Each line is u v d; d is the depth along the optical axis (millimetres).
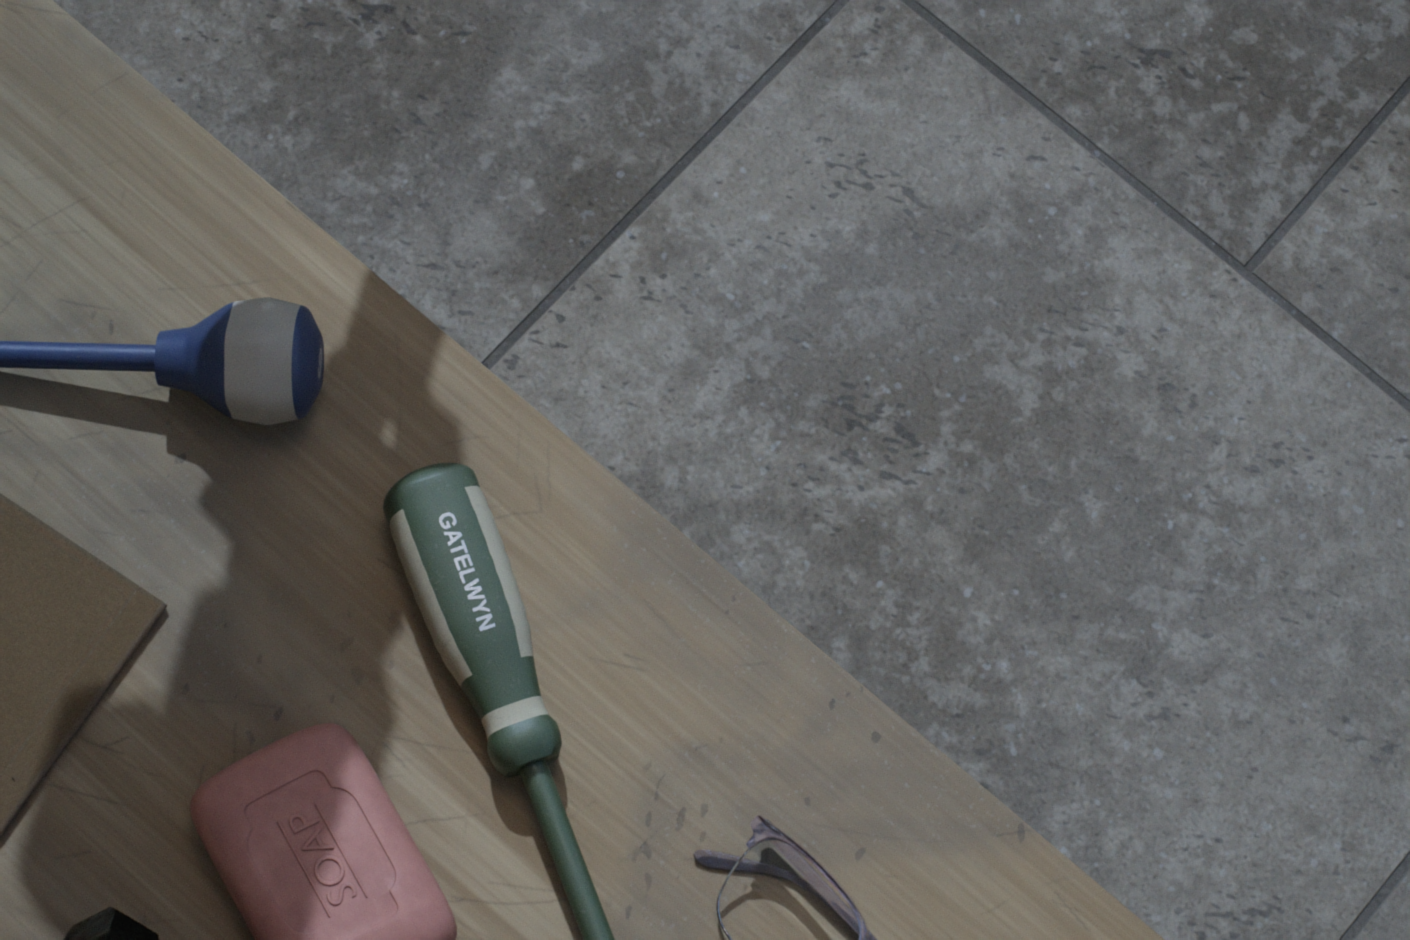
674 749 1233
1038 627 2058
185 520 1245
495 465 1263
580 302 2100
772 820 1228
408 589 1244
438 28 2153
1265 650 2067
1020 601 2063
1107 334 2126
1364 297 2152
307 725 1223
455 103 2137
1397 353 2141
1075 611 2064
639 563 1256
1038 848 1234
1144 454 2102
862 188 2144
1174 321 2134
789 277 2119
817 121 2156
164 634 1230
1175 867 2016
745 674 1245
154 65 2126
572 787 1225
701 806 1227
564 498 1261
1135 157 2169
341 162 2116
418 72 2142
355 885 1177
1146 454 2102
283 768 1190
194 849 1205
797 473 2076
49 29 1305
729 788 1231
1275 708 2055
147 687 1222
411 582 1225
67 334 1264
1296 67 2202
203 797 1187
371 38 2146
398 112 2131
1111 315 2131
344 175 2113
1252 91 2193
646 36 2165
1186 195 2164
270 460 1255
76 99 1296
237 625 1233
